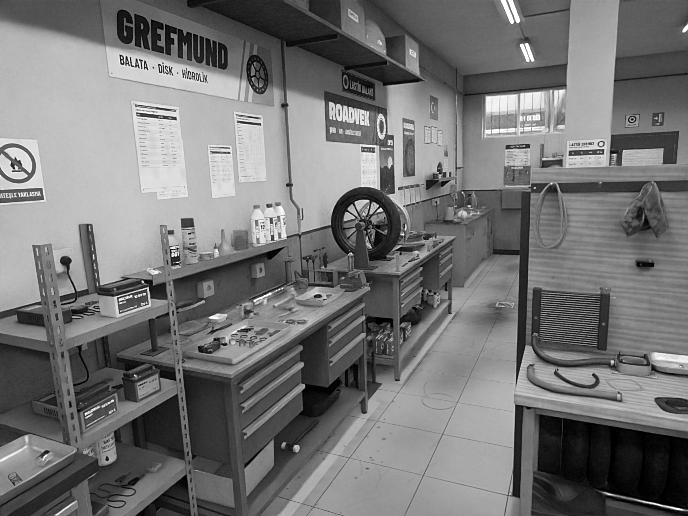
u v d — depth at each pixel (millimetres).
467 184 9059
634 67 7647
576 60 3407
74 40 1928
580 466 2234
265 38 3114
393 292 3701
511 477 2609
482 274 7450
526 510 1786
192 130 2551
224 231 2826
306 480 2643
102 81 2051
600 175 1900
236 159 2898
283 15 2765
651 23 5804
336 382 3283
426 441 2976
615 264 1936
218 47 2703
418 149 6359
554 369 1882
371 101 4801
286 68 3357
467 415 3268
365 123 4678
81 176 1982
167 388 1883
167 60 2369
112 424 1641
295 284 3219
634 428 1584
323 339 2736
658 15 5489
